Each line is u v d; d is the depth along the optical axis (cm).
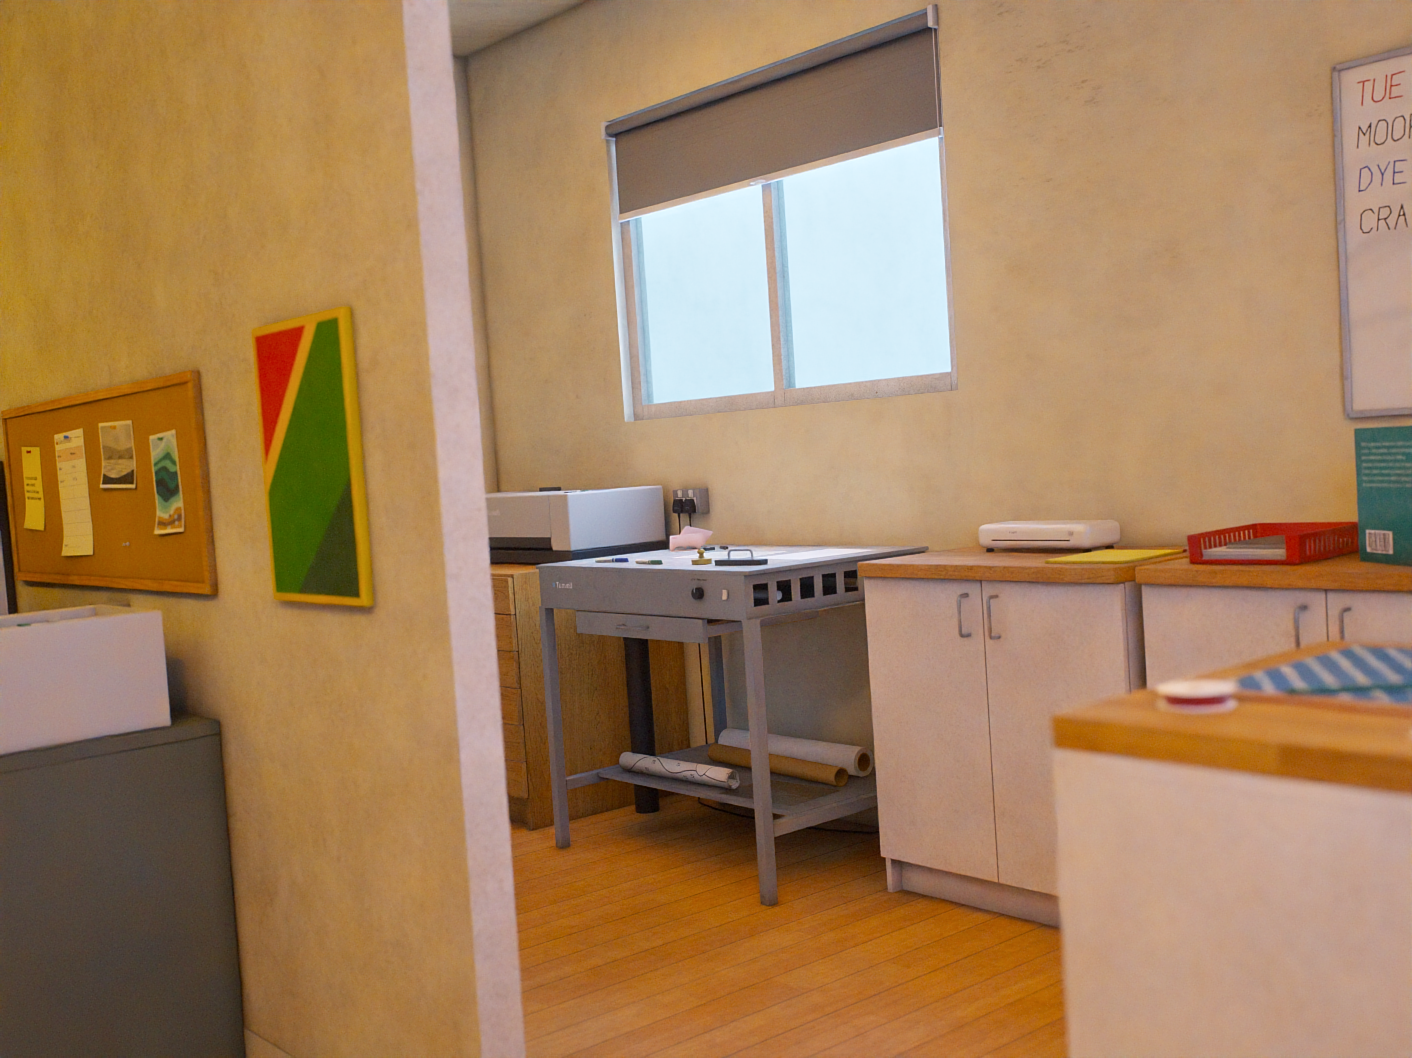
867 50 453.6
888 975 342.5
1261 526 356.2
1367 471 310.3
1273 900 141.3
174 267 304.7
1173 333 379.6
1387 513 304.7
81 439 352.7
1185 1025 149.8
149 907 297.0
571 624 508.7
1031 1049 296.8
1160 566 332.7
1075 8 393.7
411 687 244.5
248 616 291.6
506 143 600.0
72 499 361.2
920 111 439.0
